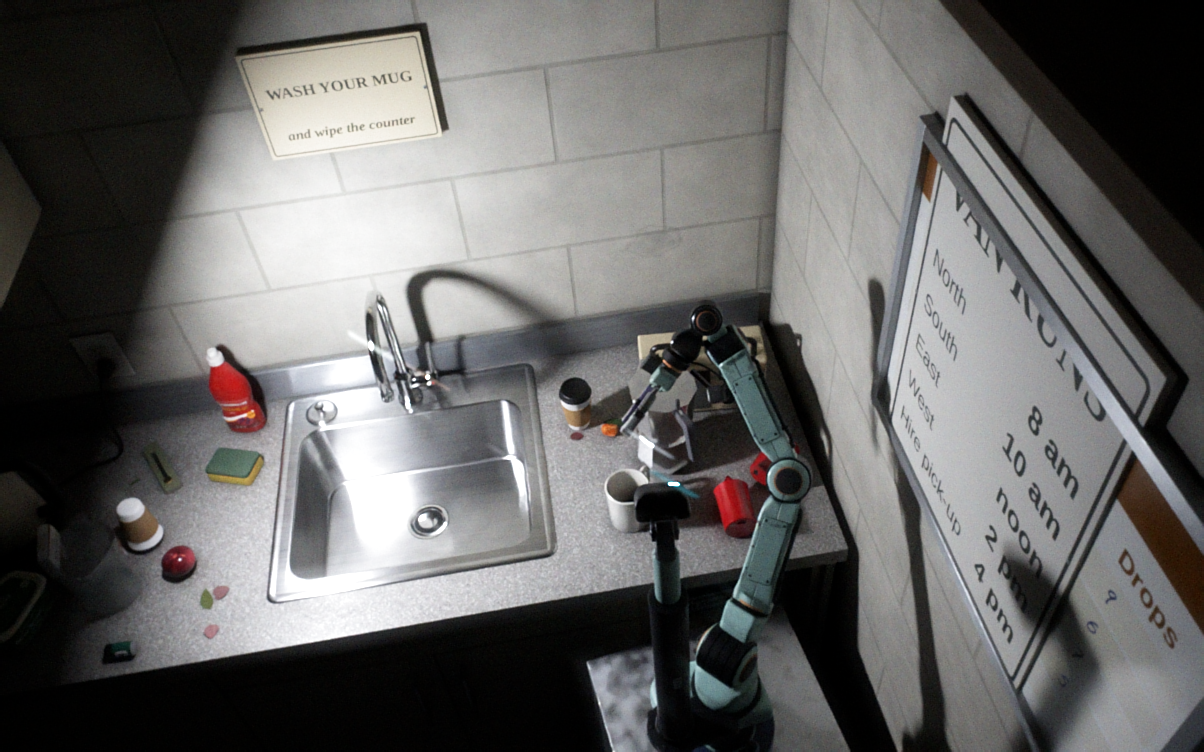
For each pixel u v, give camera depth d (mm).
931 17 1153
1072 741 1067
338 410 2124
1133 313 848
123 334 1988
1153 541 857
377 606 1785
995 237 1036
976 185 1073
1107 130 370
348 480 2202
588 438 2027
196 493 1994
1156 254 349
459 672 1979
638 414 1504
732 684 1492
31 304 1903
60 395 2075
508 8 1637
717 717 1556
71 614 1816
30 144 1675
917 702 1607
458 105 1747
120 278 1893
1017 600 1135
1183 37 411
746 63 1778
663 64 1753
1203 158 353
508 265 2017
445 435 2158
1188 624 825
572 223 1968
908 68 1242
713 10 1696
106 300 1924
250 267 1922
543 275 2050
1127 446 863
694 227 2023
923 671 1553
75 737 1925
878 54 1335
